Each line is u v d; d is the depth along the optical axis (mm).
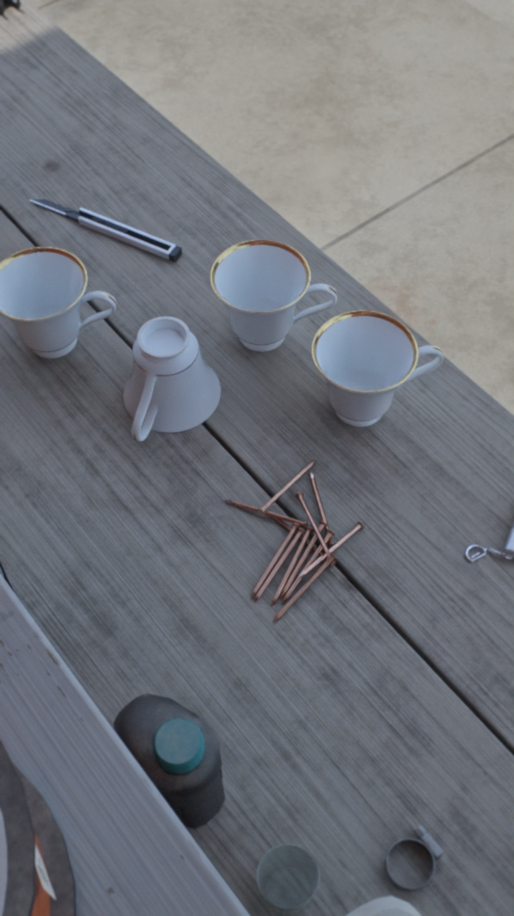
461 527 849
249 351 959
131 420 917
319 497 863
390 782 732
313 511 860
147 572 831
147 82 2556
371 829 714
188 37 2660
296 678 777
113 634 801
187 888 273
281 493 862
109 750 295
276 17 2703
